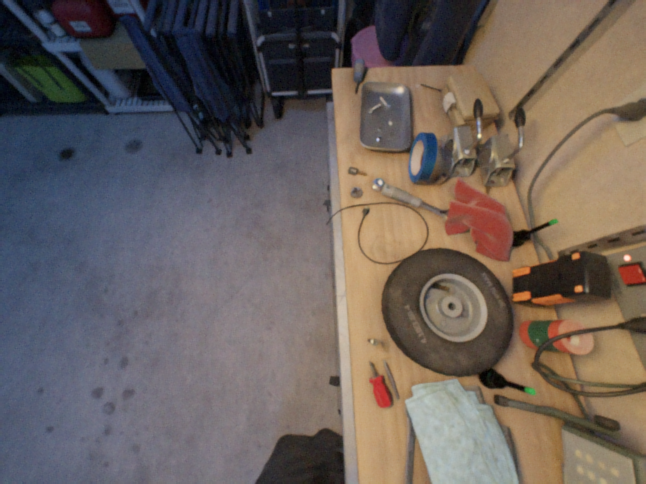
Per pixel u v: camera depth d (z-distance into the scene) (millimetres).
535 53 647
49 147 1838
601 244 486
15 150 1830
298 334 1422
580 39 513
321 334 1422
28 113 1941
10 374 1357
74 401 1316
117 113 1929
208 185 1735
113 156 1813
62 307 1470
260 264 1554
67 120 1919
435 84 761
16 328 1433
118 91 1830
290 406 1308
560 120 587
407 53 1018
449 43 806
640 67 441
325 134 1877
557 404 489
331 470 940
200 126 1699
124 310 1465
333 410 1302
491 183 640
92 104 1848
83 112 1945
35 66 1733
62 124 1907
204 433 1270
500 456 421
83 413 1298
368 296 556
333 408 1305
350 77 770
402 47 1228
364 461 460
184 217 1657
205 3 1313
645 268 416
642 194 444
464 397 464
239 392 1329
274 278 1525
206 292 1498
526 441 470
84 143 1850
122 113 1942
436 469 416
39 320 1447
